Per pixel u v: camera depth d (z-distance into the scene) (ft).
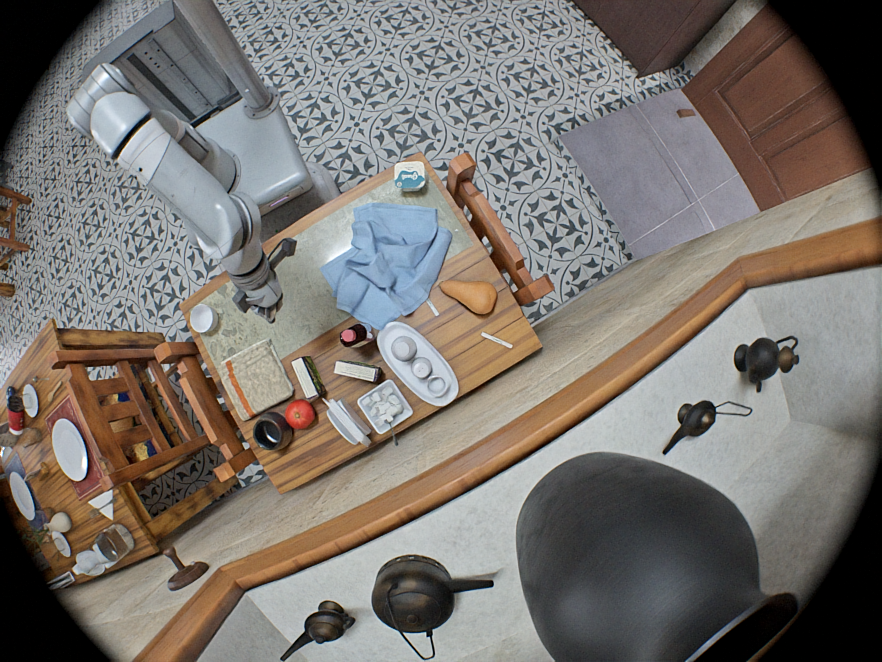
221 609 1.160
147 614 1.426
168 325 5.454
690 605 0.558
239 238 1.495
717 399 1.432
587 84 5.708
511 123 5.650
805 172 3.937
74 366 2.685
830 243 0.964
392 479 2.110
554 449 1.414
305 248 3.010
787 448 1.300
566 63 5.716
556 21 5.754
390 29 5.684
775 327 1.364
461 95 5.653
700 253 2.896
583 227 5.612
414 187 2.864
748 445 1.428
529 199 5.610
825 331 1.050
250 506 3.589
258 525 2.573
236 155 2.575
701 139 5.432
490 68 5.682
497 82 5.674
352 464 3.114
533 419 1.555
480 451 1.550
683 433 1.296
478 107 5.650
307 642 1.221
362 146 5.596
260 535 2.255
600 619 0.667
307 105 5.608
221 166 2.330
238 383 2.862
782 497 1.088
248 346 2.977
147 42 1.538
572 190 5.629
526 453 1.412
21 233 5.432
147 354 3.968
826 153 3.318
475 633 1.381
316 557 1.383
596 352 2.222
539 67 5.701
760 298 1.397
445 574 1.329
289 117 5.597
